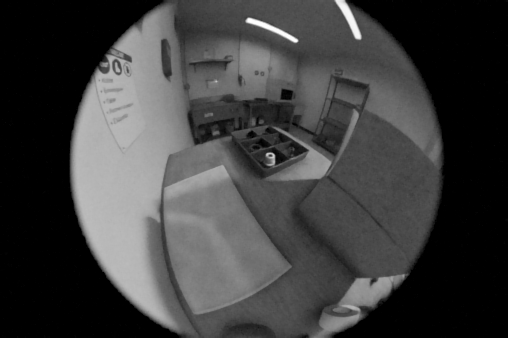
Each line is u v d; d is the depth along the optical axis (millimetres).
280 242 185
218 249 155
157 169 273
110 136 63
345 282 74
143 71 131
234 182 314
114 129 72
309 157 442
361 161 78
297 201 270
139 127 178
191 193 252
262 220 227
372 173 68
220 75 1543
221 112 1577
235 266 132
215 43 980
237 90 1969
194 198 242
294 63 2016
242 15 440
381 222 56
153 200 194
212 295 75
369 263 55
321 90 2019
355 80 940
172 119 575
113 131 70
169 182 283
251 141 460
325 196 143
